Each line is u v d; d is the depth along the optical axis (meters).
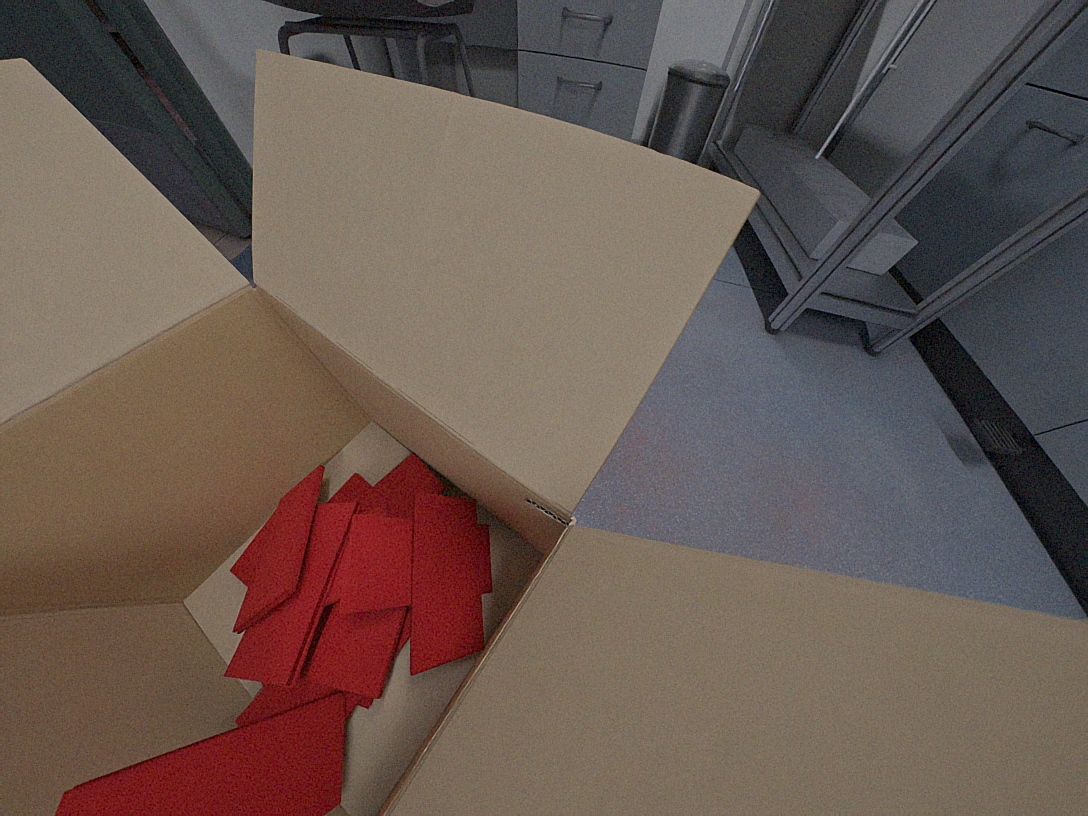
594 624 0.109
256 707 0.281
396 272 0.188
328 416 0.435
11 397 0.177
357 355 0.226
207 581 0.372
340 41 0.804
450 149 0.151
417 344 0.196
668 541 0.472
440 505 0.388
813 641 0.059
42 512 0.210
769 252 0.779
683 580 0.095
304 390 0.379
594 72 0.789
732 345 0.722
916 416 0.667
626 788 0.063
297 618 0.291
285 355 0.334
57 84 0.547
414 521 0.353
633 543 0.127
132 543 0.278
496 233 0.154
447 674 0.354
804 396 0.660
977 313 0.649
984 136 0.653
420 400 0.209
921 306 0.640
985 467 0.606
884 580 0.460
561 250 0.143
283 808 0.212
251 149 0.645
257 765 0.209
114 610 0.285
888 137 0.910
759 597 0.074
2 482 0.186
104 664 0.240
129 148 0.635
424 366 0.198
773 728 0.053
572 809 0.067
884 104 0.929
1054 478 0.525
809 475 0.554
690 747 0.061
